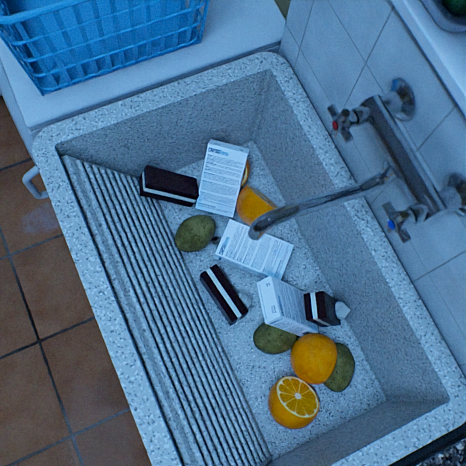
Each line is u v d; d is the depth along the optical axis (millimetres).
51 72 922
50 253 1748
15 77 984
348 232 954
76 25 837
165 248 1081
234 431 947
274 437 1049
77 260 855
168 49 1014
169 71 1015
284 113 1020
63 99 978
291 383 1034
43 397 1607
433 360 850
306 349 1018
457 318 803
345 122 685
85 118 936
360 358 1112
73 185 927
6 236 1754
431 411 826
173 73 1014
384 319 952
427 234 790
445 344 860
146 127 997
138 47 1021
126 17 1041
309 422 995
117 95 992
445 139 665
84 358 1652
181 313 1002
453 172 673
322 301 1017
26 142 1236
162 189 1100
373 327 1012
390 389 1050
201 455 824
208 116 1062
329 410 1074
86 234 870
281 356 1100
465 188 653
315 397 1033
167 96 963
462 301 772
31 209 1790
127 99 955
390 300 901
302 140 989
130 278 917
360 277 980
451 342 848
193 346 985
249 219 1119
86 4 1043
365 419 1002
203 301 1122
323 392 1084
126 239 960
